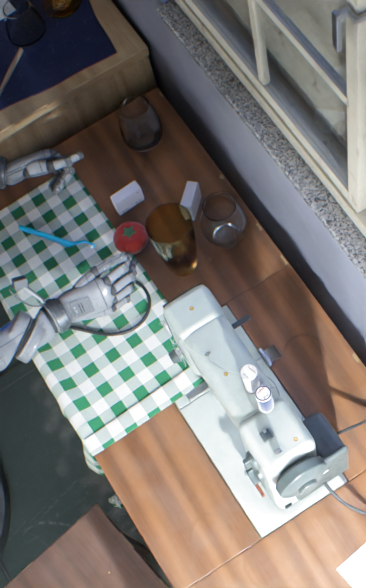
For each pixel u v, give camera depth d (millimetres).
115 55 1799
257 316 1676
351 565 1553
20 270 1714
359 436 1612
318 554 1560
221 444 1614
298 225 1648
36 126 1826
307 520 1575
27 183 1767
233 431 1620
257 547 1565
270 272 1699
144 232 1692
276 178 1592
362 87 1113
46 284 1704
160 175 1762
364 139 1224
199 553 1565
